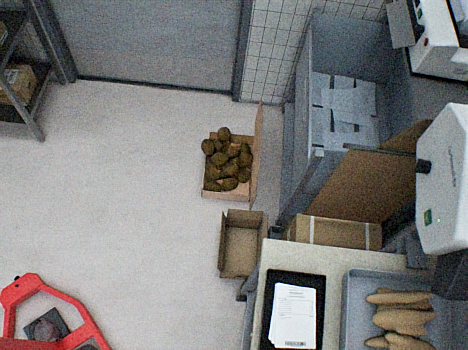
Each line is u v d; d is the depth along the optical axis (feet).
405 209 5.766
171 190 6.996
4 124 7.720
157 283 6.257
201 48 6.905
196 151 7.340
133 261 6.429
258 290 3.371
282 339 3.123
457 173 2.242
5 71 6.885
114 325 5.957
